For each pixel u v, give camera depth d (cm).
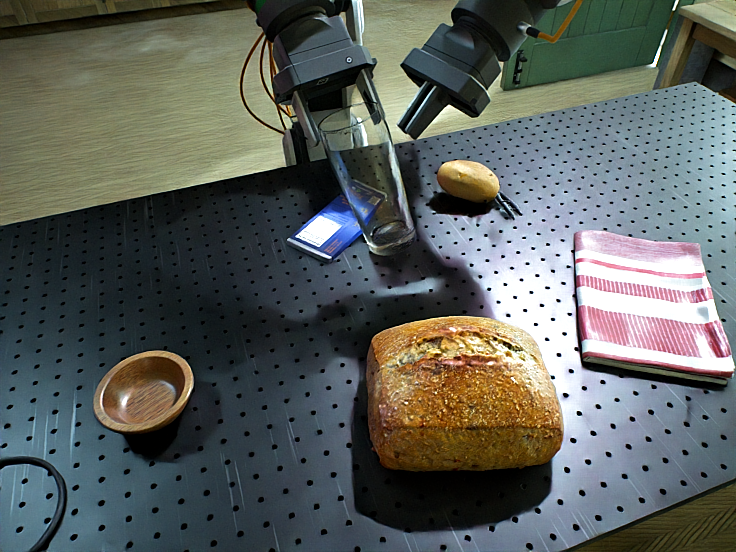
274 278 76.4
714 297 71.9
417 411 51.4
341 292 74.1
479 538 50.8
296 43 60.4
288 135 121.8
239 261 79.1
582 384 62.7
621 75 293.8
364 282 75.4
